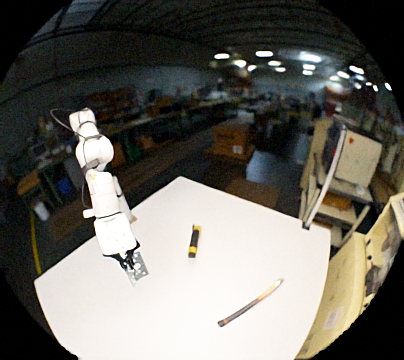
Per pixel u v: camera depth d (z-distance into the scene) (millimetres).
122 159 3600
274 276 578
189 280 622
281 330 344
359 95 1946
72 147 2383
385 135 1018
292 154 3303
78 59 4441
